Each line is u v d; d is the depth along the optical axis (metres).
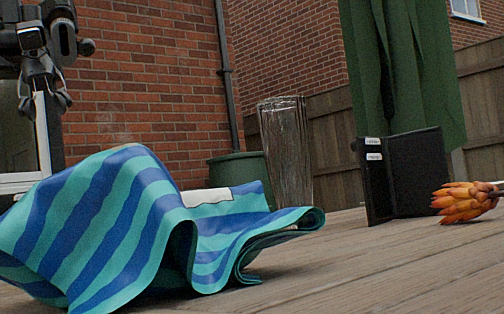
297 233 0.383
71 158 3.942
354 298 0.275
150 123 4.426
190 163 4.633
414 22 0.993
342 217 1.158
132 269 0.334
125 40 4.380
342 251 0.500
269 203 4.311
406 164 0.811
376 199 0.777
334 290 0.306
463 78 4.904
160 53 4.587
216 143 4.851
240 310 0.285
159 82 4.540
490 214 0.678
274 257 0.528
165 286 0.367
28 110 1.004
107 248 0.352
